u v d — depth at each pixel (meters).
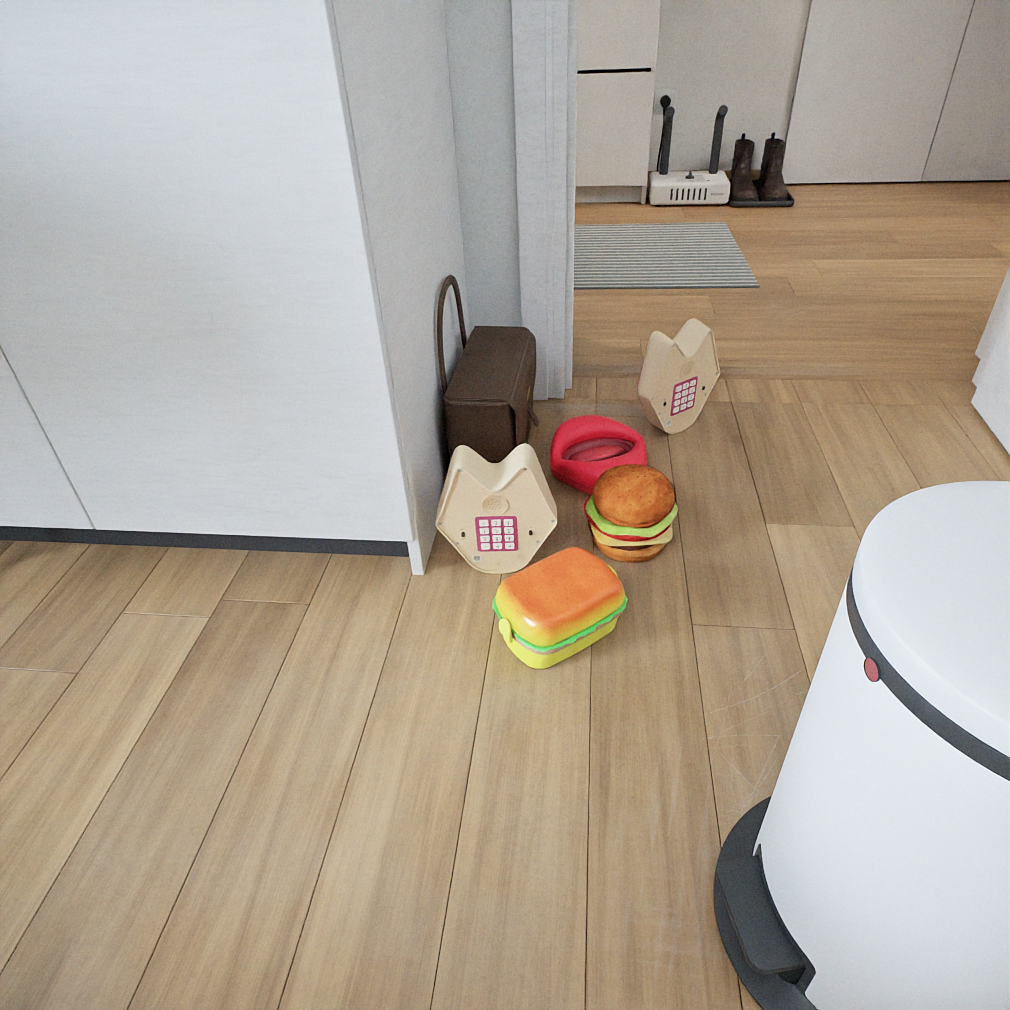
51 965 0.686
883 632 0.428
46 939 0.704
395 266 0.883
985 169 2.651
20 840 0.786
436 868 0.744
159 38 0.667
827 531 1.141
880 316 1.776
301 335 0.843
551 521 1.032
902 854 0.462
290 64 0.669
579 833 0.767
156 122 0.713
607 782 0.813
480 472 1.000
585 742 0.855
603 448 1.288
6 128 0.732
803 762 0.558
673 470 1.291
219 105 0.697
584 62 2.364
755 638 0.972
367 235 0.774
